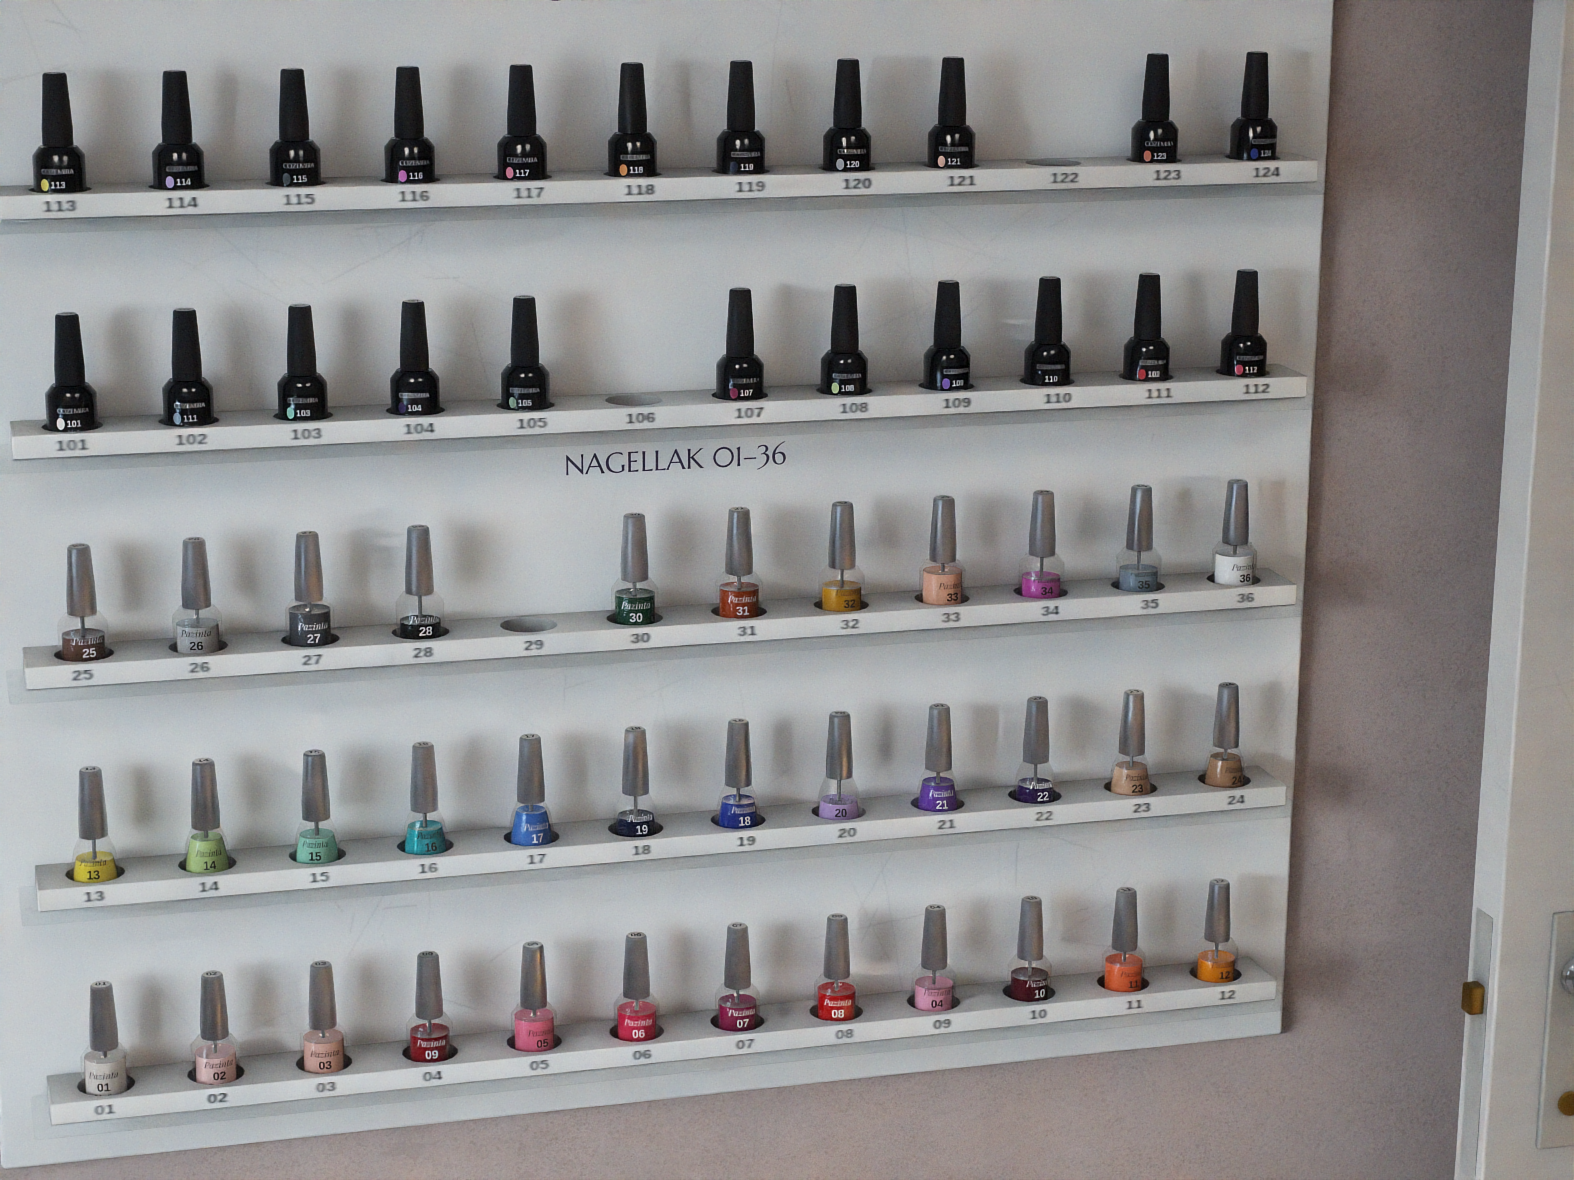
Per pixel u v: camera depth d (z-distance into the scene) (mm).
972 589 2047
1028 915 2092
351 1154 2053
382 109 1878
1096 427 2055
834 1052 2117
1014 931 2131
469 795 2001
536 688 1995
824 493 2015
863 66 1952
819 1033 2053
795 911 2083
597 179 1874
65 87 1794
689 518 1995
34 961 1951
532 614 1982
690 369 1970
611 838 1988
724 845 2001
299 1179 2048
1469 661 2188
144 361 1877
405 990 2022
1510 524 2014
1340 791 2186
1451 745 2201
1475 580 2173
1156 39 1999
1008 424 2038
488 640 1925
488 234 1914
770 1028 2049
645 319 1954
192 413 1850
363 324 1907
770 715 2043
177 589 1917
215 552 1918
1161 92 1971
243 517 1917
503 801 2008
